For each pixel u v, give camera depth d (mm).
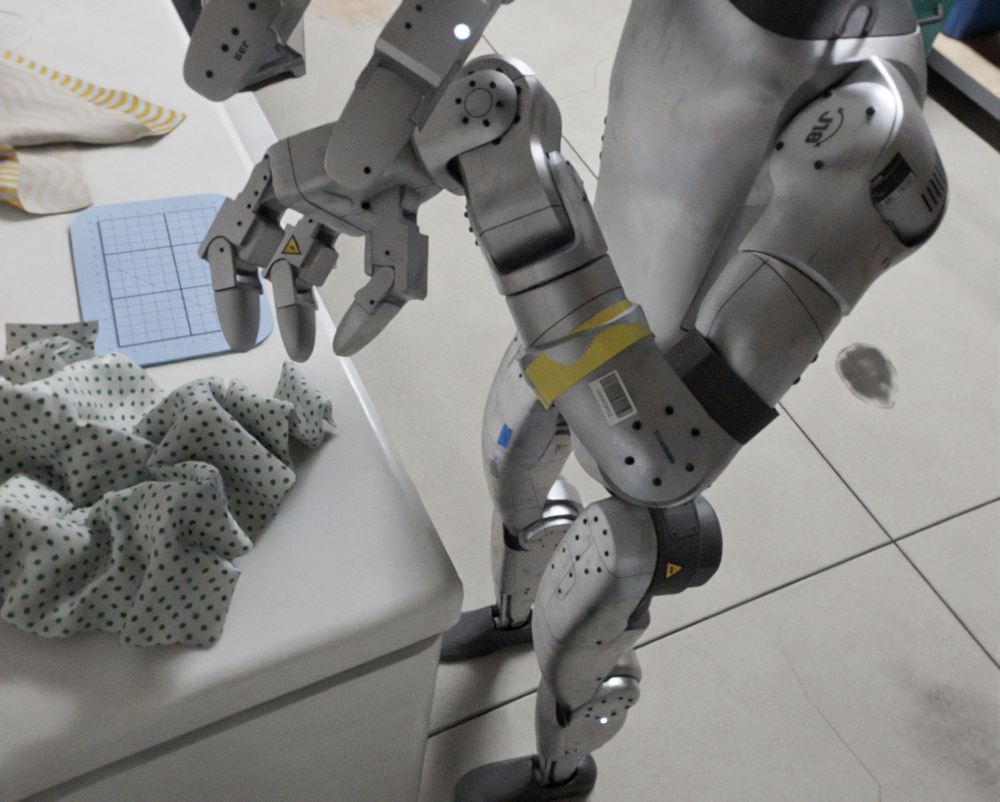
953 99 2654
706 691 1487
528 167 456
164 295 728
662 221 626
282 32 337
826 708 1492
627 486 484
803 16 531
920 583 1655
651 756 1413
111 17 958
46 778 537
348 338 505
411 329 1901
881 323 2059
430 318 1926
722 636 1549
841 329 2034
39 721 525
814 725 1472
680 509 825
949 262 2211
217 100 335
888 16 537
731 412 491
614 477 483
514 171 459
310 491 635
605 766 1397
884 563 1672
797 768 1427
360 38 2541
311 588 591
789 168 502
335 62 2459
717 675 1505
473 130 467
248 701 578
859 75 515
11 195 763
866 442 1842
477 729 1410
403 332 1894
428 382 1819
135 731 542
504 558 1259
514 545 1249
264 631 570
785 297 482
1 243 748
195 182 818
